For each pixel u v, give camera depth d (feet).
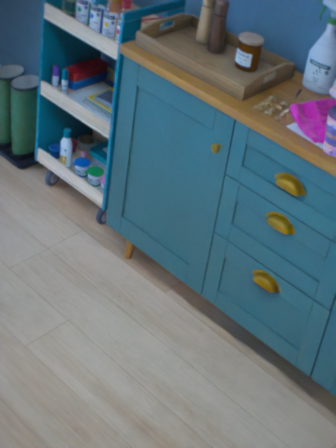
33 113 10.797
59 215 10.206
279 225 7.422
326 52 7.816
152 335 8.647
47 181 10.611
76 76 10.004
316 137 7.120
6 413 7.445
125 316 8.828
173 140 8.234
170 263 8.838
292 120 7.438
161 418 7.704
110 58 10.582
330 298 7.370
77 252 9.634
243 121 7.401
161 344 8.554
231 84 7.605
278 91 7.932
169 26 8.643
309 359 7.798
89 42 9.024
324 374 7.720
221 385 8.199
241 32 8.906
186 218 8.464
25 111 10.693
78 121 10.818
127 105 8.524
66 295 8.955
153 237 8.950
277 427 7.853
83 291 9.059
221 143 7.731
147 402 7.843
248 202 7.723
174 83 7.878
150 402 7.849
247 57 8.036
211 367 8.391
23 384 7.771
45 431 7.347
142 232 9.016
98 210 10.444
